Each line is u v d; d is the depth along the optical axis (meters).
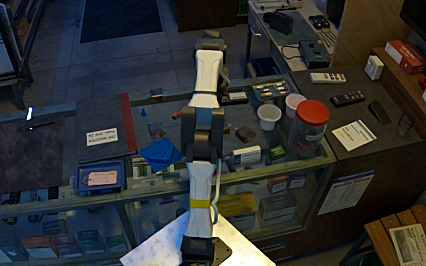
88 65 3.052
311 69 1.574
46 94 2.781
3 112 2.625
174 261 0.962
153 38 3.352
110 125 1.277
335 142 1.279
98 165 1.163
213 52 0.868
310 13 2.183
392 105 1.430
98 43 3.292
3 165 1.150
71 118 2.600
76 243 1.388
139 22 3.556
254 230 1.573
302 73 1.551
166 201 1.388
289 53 1.860
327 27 2.060
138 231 1.549
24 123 1.295
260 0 2.239
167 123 2.593
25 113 1.351
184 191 1.143
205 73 0.824
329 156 1.246
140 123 2.585
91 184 1.114
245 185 1.742
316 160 1.233
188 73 2.993
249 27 2.367
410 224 1.558
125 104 1.354
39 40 3.346
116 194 1.114
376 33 1.595
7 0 2.365
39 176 1.129
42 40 3.345
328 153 1.255
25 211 1.045
